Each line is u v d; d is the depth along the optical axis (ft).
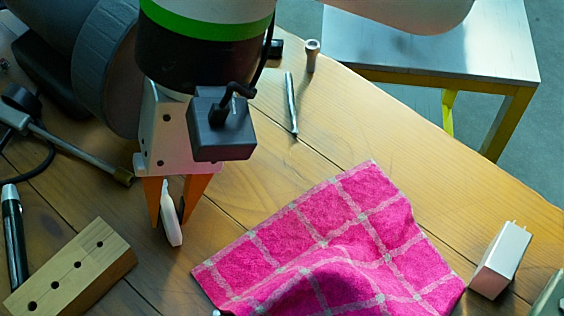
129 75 1.780
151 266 1.980
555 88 6.213
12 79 2.425
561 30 6.720
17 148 2.232
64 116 2.319
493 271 1.787
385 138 2.281
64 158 2.210
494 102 6.081
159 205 1.886
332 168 2.204
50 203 2.103
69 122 2.303
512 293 1.940
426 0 1.165
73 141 2.253
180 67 1.407
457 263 2.001
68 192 2.130
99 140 2.257
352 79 2.440
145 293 1.927
